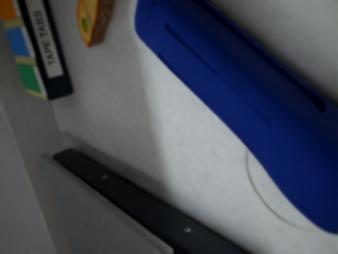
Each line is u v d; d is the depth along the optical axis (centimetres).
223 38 14.0
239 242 22.1
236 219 21.5
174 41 15.0
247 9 15.3
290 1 13.5
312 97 13.0
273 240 19.3
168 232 23.6
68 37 33.1
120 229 25.8
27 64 36.8
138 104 26.5
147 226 25.0
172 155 25.1
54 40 34.9
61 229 50.5
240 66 13.3
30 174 46.1
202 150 21.8
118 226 25.9
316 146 11.3
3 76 41.9
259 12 14.8
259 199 19.1
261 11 14.7
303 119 11.8
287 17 13.8
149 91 24.5
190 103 21.1
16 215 48.7
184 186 25.2
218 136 20.0
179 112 22.4
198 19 14.6
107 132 33.6
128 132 29.7
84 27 26.4
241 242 21.9
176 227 24.0
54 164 37.3
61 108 43.1
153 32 16.0
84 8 25.3
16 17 33.9
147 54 23.0
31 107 44.6
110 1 23.7
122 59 26.0
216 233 24.0
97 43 27.3
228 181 20.8
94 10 24.2
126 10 23.2
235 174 20.0
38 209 48.7
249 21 15.4
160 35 15.6
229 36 14.6
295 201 12.5
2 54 41.4
